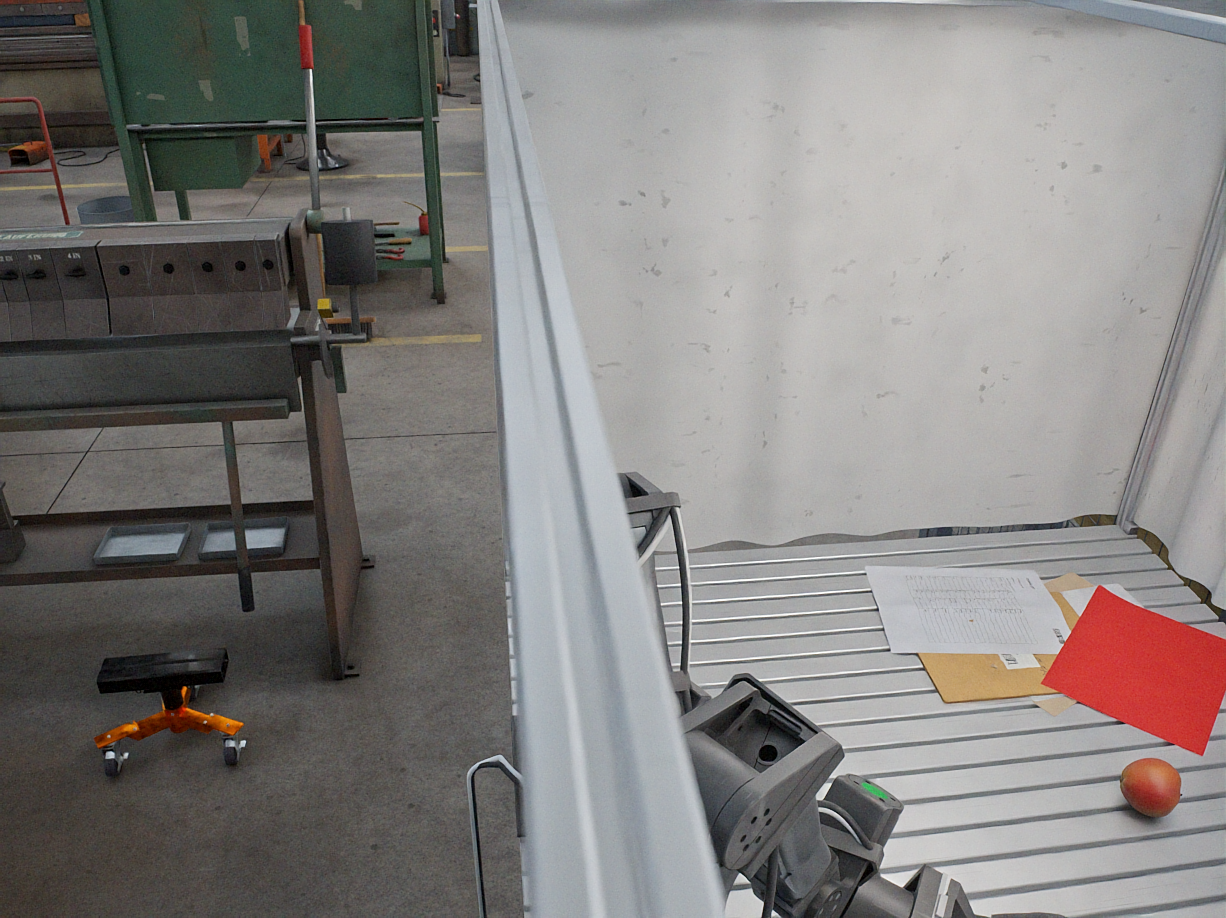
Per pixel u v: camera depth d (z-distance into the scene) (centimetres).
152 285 229.5
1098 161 139.1
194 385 237.1
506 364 21.4
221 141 467.9
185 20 428.0
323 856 216.6
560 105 127.1
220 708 255.4
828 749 67.6
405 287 526.1
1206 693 134.6
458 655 275.2
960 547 165.0
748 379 150.9
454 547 320.1
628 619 14.0
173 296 231.4
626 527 16.1
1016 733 128.9
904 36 128.0
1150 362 159.5
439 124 893.1
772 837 66.4
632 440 153.5
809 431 155.9
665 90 127.7
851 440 158.6
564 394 20.2
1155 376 160.8
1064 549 164.8
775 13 125.1
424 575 306.9
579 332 23.2
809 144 132.9
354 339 237.7
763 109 131.1
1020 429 160.8
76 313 229.1
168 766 237.8
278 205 660.5
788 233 139.0
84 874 210.4
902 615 148.4
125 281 228.2
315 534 282.4
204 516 289.4
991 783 120.8
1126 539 168.7
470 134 857.2
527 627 13.8
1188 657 141.0
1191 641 144.2
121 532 280.5
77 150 803.0
